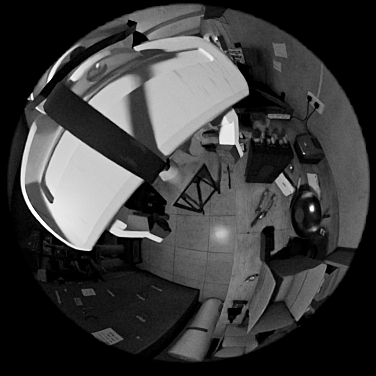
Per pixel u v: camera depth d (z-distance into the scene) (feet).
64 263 1.080
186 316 1.591
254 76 2.039
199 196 4.834
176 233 4.621
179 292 2.777
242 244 1.269
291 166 1.209
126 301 1.482
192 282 3.373
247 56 1.324
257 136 1.744
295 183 1.162
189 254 4.006
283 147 0.733
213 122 0.252
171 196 2.304
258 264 1.024
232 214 3.956
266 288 0.527
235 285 1.007
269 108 1.552
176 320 1.126
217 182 4.712
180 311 1.588
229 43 1.922
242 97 0.182
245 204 1.472
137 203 4.047
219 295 2.646
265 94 1.196
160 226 0.233
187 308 1.795
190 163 2.409
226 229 3.835
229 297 0.924
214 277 3.166
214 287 2.933
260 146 0.850
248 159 1.213
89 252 2.446
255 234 1.242
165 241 4.677
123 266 4.033
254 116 1.639
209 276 3.263
